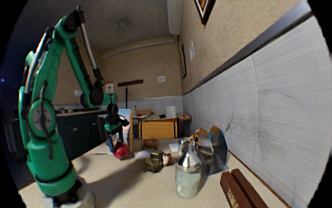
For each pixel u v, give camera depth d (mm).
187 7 717
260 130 179
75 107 1543
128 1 1048
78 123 1231
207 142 275
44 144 59
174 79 2389
